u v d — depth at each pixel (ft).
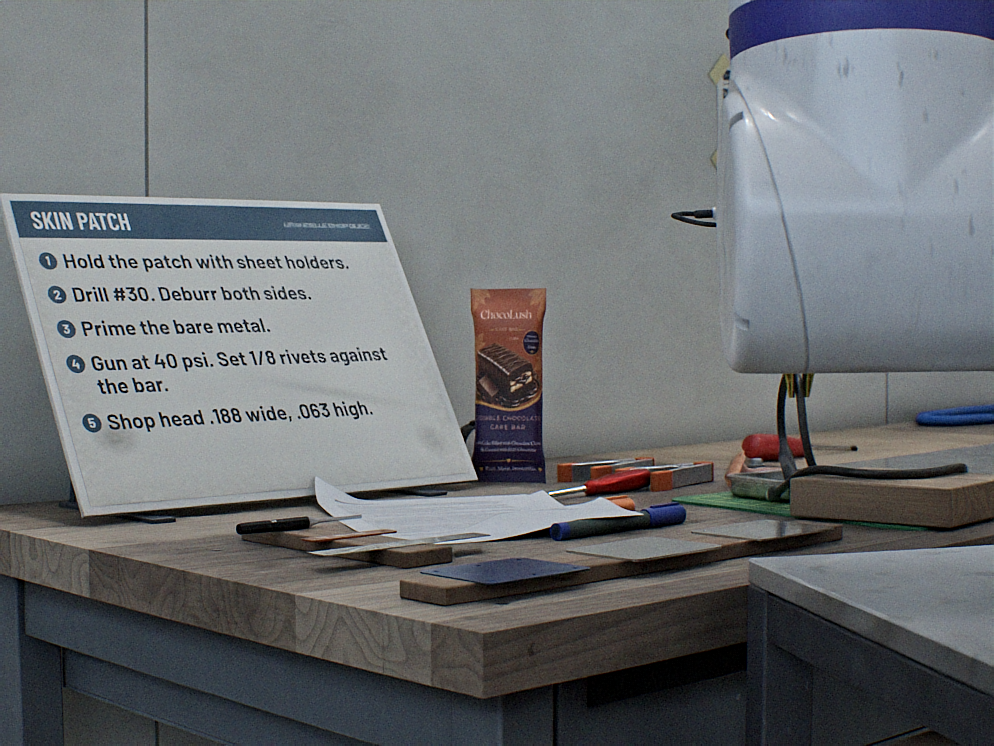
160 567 4.040
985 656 2.455
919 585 3.101
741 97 3.017
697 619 3.528
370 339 5.650
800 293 2.884
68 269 5.115
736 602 3.604
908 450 6.651
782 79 2.951
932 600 2.940
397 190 6.226
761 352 2.979
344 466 5.328
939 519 4.324
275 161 5.902
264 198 5.874
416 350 5.740
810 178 2.863
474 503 5.195
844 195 2.848
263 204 5.685
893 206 2.834
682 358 7.151
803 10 2.922
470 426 6.011
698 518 4.749
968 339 2.903
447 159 6.370
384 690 3.692
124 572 4.171
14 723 5.021
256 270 5.524
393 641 3.367
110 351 5.054
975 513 4.405
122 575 4.178
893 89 2.848
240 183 5.814
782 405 5.237
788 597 3.273
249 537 4.433
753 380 7.434
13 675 5.016
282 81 5.920
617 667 3.383
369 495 5.472
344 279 5.717
